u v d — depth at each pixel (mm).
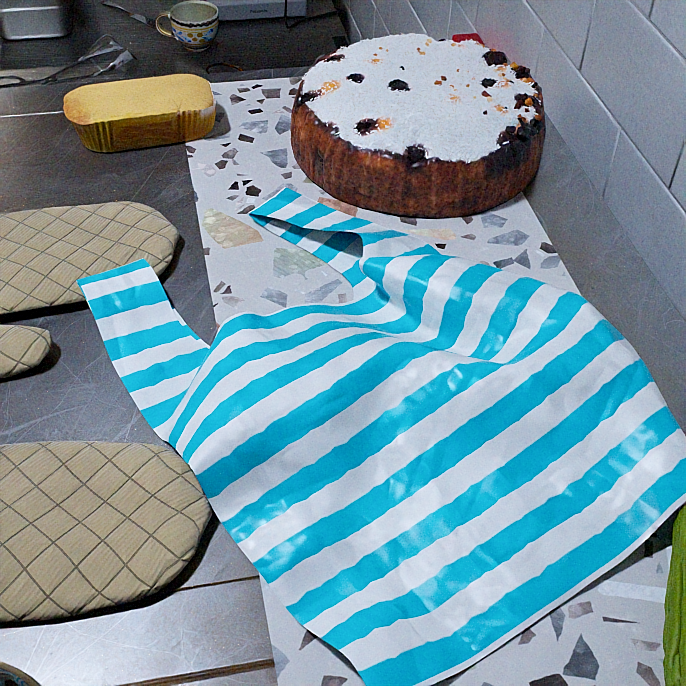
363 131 744
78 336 654
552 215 769
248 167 800
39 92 875
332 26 1947
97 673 485
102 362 638
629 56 872
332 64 815
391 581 523
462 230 749
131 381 622
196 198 767
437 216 757
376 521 551
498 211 768
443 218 760
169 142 818
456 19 1326
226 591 520
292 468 554
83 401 613
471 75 798
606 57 915
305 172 792
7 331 637
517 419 572
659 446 558
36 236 708
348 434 567
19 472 557
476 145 741
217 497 542
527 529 543
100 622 505
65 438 591
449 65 805
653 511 542
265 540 533
